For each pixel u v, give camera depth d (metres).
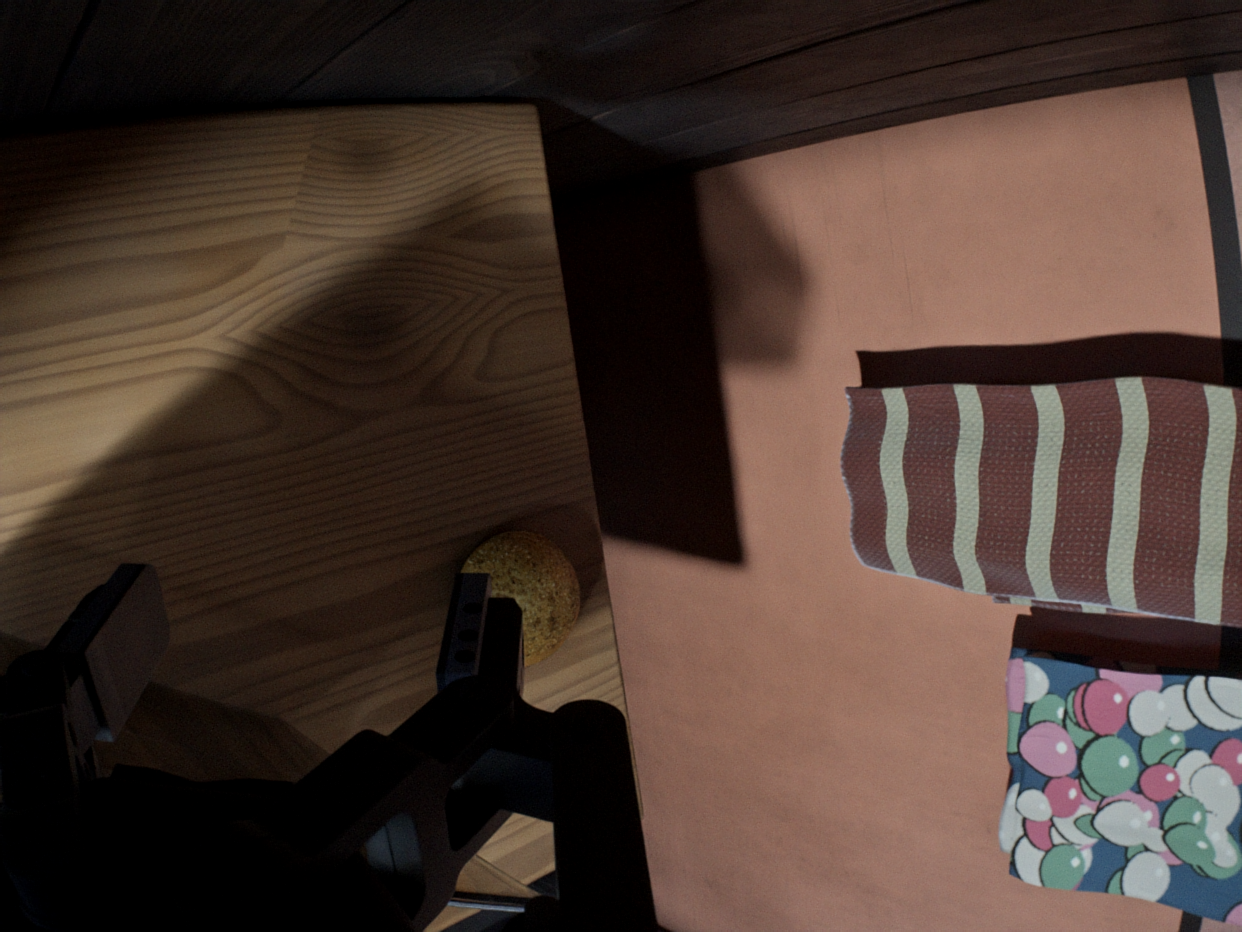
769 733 1.098
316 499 0.446
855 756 1.000
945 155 0.774
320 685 0.448
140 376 0.386
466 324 0.499
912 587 0.902
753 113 0.680
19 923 0.096
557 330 0.539
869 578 0.942
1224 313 0.613
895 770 0.960
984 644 0.848
